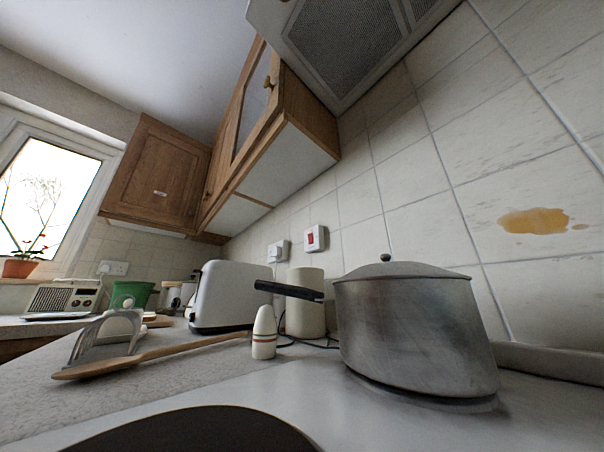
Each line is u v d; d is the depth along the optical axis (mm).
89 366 223
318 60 534
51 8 990
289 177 742
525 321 258
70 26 1055
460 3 440
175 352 287
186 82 1326
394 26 466
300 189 837
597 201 234
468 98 375
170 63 1219
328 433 120
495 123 332
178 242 1495
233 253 1396
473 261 314
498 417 137
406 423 130
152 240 1380
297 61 542
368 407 149
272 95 517
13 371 225
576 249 238
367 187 529
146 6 980
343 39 490
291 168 691
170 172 1325
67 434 117
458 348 153
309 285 450
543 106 290
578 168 251
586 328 221
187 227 1301
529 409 147
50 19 1029
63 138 1312
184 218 1304
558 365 204
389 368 164
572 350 204
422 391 149
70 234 1211
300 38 489
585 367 192
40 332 616
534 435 119
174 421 117
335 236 586
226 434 106
